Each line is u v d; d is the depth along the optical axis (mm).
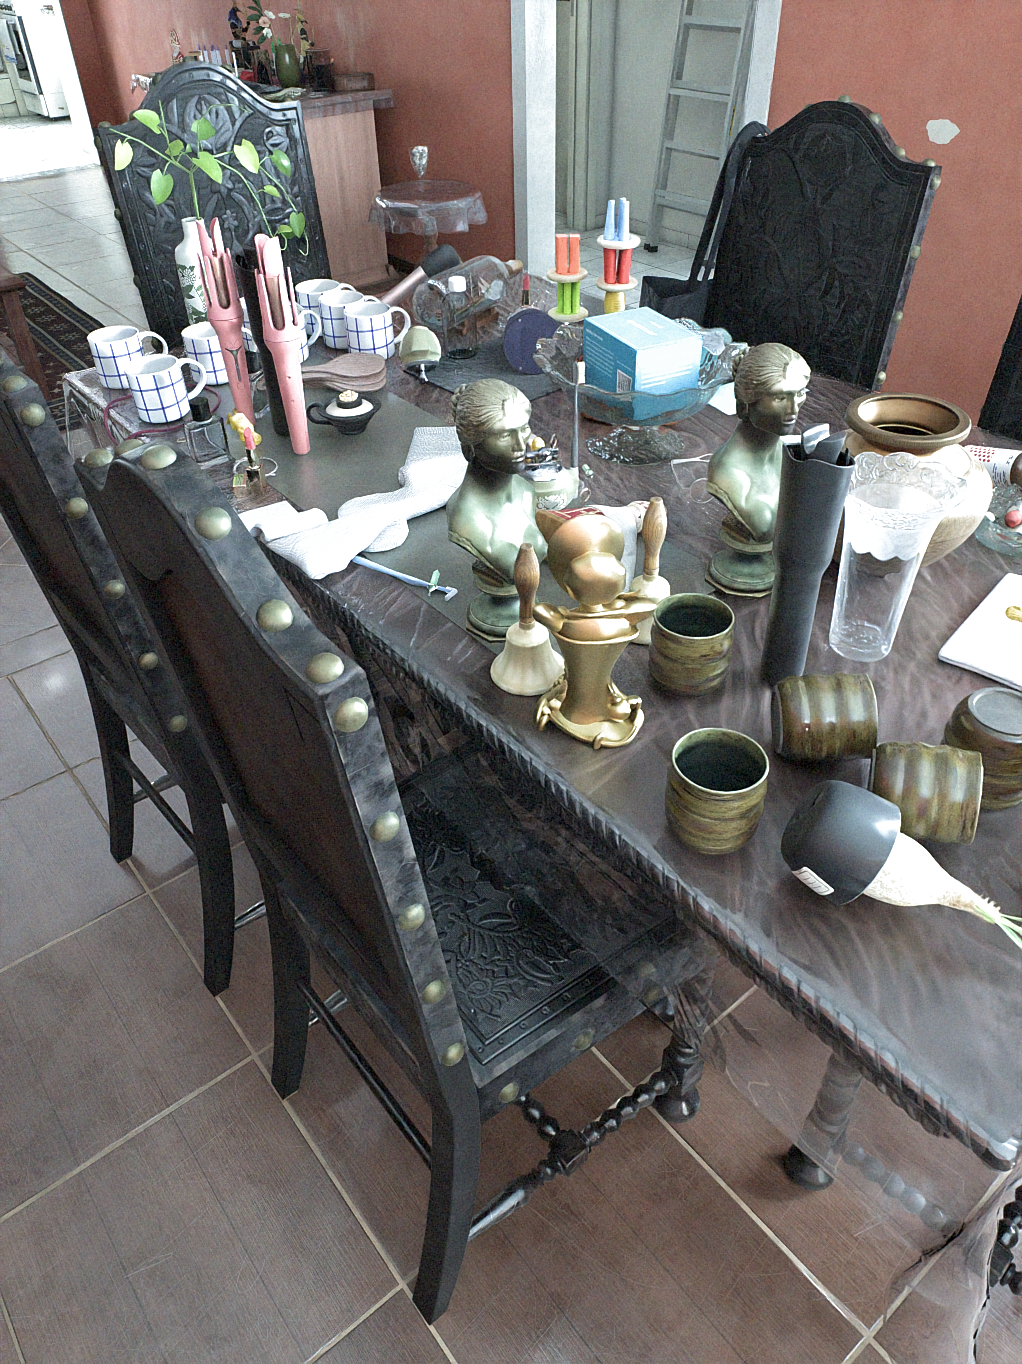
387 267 4661
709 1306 1269
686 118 4691
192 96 1939
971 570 1203
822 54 2727
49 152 7325
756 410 1052
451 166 4177
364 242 4551
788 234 1925
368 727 648
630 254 1801
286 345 1373
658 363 1343
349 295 1852
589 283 4583
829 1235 1332
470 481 1025
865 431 1093
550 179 3904
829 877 768
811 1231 1336
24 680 2330
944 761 821
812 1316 1257
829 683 907
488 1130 1456
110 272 4900
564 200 5548
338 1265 1317
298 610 664
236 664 821
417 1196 1384
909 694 1023
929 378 2868
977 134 2497
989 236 2575
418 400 1648
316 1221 1362
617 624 923
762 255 1986
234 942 1729
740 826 827
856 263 1836
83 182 6505
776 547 943
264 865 1211
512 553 1041
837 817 763
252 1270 1315
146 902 1803
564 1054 1095
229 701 931
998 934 788
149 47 5950
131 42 6116
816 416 1561
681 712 1009
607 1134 1447
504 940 1150
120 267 4963
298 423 1457
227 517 665
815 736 895
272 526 1244
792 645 998
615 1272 1302
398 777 2018
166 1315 1275
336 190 4348
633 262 4825
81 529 1107
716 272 2091
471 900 1198
